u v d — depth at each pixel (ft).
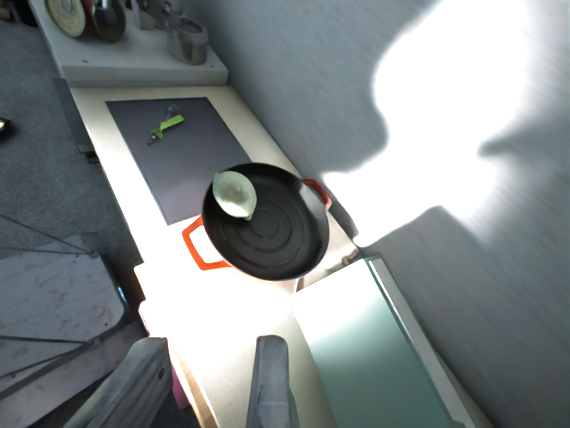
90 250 2.512
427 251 1.336
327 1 1.300
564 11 0.733
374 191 1.472
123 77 1.696
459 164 1.079
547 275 0.971
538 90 0.826
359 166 1.496
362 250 1.714
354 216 1.665
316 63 1.487
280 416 0.202
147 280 1.270
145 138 1.532
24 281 2.180
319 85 1.525
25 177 3.322
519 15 0.803
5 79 4.045
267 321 1.199
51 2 1.531
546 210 0.910
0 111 3.706
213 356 1.035
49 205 3.241
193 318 1.085
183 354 1.155
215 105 1.997
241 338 1.113
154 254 1.173
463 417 0.620
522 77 0.844
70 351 1.867
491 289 1.149
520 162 0.921
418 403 0.677
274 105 1.929
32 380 2.010
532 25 0.789
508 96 0.887
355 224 1.683
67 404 2.339
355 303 0.862
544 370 1.091
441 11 0.952
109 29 1.769
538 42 0.791
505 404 1.283
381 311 0.758
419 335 0.709
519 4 0.795
